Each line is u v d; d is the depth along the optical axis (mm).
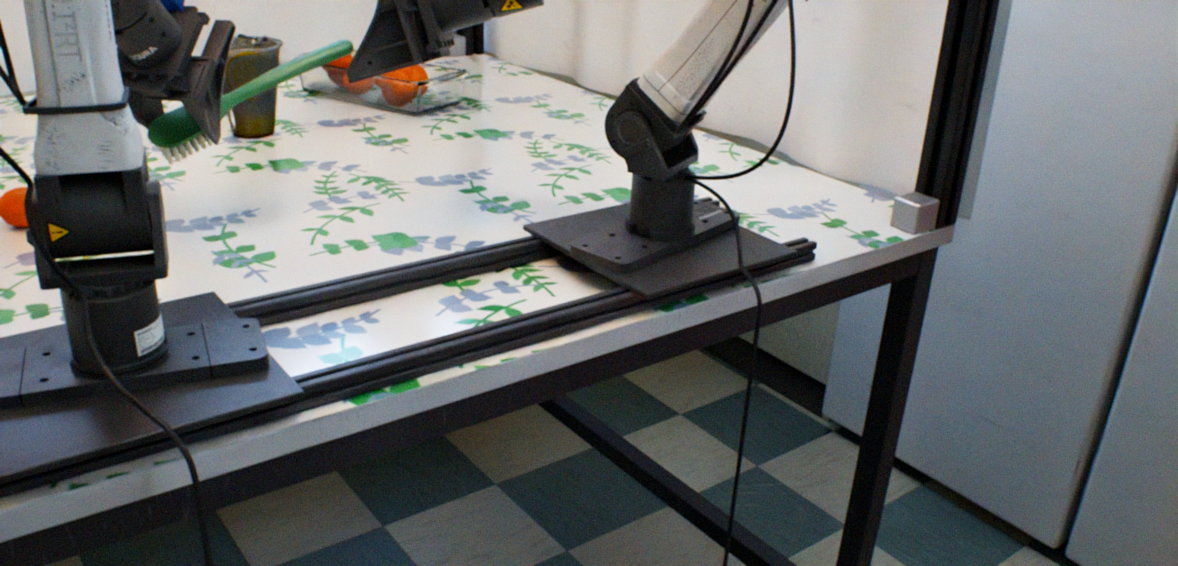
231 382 689
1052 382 1739
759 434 2217
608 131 934
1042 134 1655
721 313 938
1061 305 1694
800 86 1314
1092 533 1733
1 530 590
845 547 1344
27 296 854
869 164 1255
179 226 1022
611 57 1627
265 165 1219
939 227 1125
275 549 1779
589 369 870
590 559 1801
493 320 858
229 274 918
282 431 689
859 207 1182
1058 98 1618
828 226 1116
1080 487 1761
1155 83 1483
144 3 871
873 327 2049
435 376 765
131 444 619
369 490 1958
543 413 2256
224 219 1046
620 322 867
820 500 1998
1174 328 1540
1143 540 1655
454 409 792
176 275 910
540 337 823
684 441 2177
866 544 1326
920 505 1995
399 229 1043
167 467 644
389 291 889
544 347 817
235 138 1319
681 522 1914
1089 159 1597
